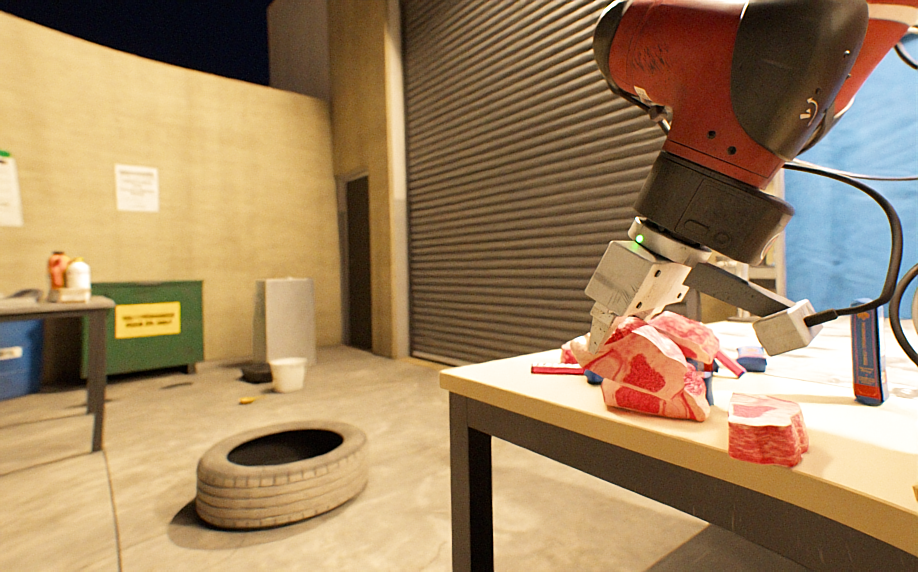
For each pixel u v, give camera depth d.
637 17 0.400
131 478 2.204
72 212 4.380
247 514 1.681
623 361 0.439
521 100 3.689
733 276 0.384
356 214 5.691
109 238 4.516
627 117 2.982
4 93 4.240
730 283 0.374
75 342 4.382
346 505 1.860
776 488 0.384
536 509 1.798
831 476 0.367
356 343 5.745
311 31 6.287
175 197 4.835
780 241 1.538
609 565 1.459
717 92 0.348
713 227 0.363
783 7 0.326
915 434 0.469
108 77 4.560
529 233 3.622
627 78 0.424
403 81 4.934
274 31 7.391
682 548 1.137
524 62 3.641
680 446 0.443
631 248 0.373
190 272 4.907
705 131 0.353
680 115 0.375
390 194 4.848
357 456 1.911
